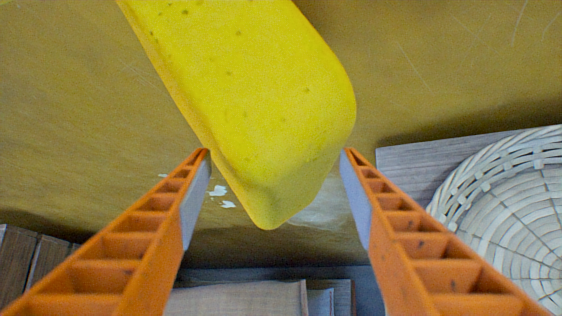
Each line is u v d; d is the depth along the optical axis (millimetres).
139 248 100
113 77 406
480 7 303
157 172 630
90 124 498
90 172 643
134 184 684
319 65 132
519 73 371
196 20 136
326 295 934
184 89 137
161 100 441
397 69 374
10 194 764
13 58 386
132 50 367
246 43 133
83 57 379
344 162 156
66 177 668
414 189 448
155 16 138
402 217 110
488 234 399
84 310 77
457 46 343
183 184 129
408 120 455
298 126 132
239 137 129
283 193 174
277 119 129
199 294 787
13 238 820
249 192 163
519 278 375
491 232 399
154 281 92
